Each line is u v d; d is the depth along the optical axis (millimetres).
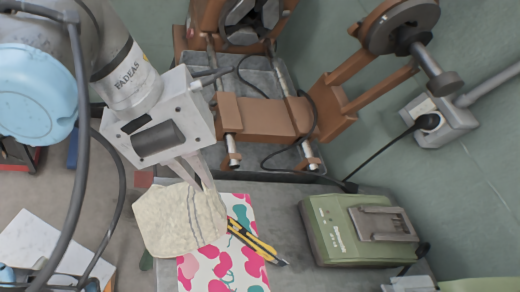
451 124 529
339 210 555
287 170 711
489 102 507
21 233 648
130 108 272
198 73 298
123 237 1431
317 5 973
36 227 658
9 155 1459
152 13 1197
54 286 235
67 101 152
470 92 514
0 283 234
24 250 629
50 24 161
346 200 567
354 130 796
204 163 393
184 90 260
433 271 583
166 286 519
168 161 364
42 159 1626
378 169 717
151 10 1185
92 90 1602
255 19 897
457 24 561
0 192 1502
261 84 1027
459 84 451
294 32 1098
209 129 301
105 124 315
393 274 565
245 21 919
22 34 151
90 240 1410
